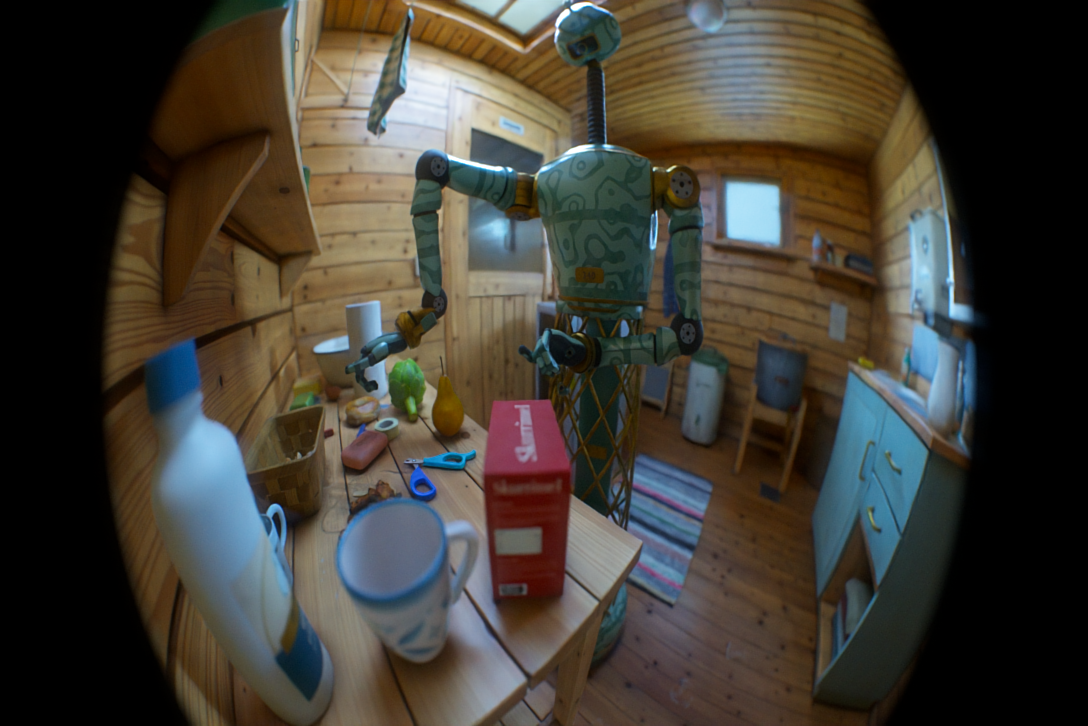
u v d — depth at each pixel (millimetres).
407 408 574
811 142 956
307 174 417
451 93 1137
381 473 400
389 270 1165
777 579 809
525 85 1450
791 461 1253
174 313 80
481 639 198
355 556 164
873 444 412
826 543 646
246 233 293
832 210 1037
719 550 1073
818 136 843
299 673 88
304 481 264
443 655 179
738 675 537
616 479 1678
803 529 991
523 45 1093
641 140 2047
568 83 1421
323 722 88
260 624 71
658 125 1737
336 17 505
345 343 907
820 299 1293
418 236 447
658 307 2505
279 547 175
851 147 629
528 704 457
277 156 164
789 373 1248
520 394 1958
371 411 559
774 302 1634
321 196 840
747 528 1147
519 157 2199
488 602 233
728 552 1047
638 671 675
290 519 257
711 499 1416
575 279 532
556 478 209
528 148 1605
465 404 1632
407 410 573
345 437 486
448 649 185
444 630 169
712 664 616
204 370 153
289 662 83
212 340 182
